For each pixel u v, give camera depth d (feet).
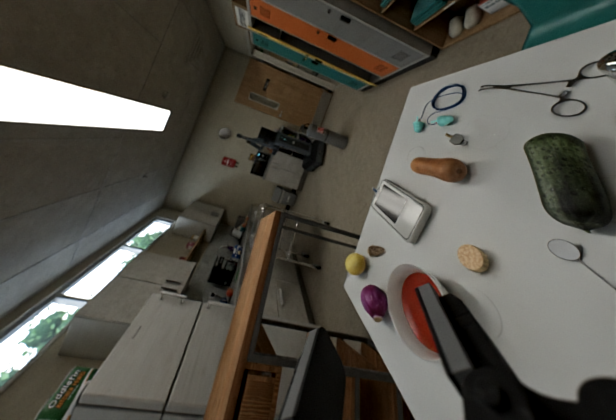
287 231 7.879
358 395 2.505
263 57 13.128
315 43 6.518
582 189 0.786
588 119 0.929
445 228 1.367
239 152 13.553
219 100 13.264
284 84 13.445
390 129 6.091
